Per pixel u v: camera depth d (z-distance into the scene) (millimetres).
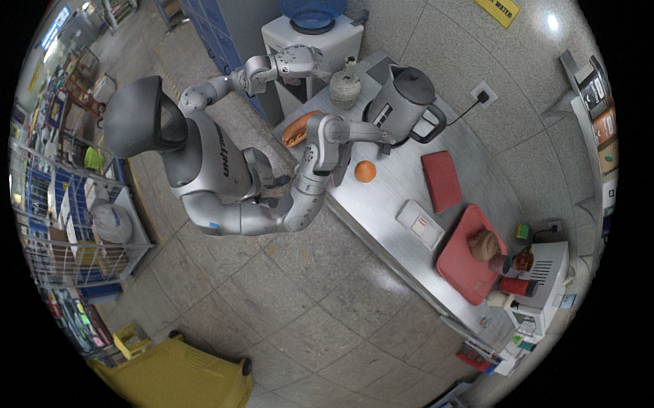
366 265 1255
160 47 2065
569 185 204
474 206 491
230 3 535
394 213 514
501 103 418
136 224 1148
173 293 1122
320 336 1067
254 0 597
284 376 895
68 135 1039
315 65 415
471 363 536
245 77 405
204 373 569
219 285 1189
